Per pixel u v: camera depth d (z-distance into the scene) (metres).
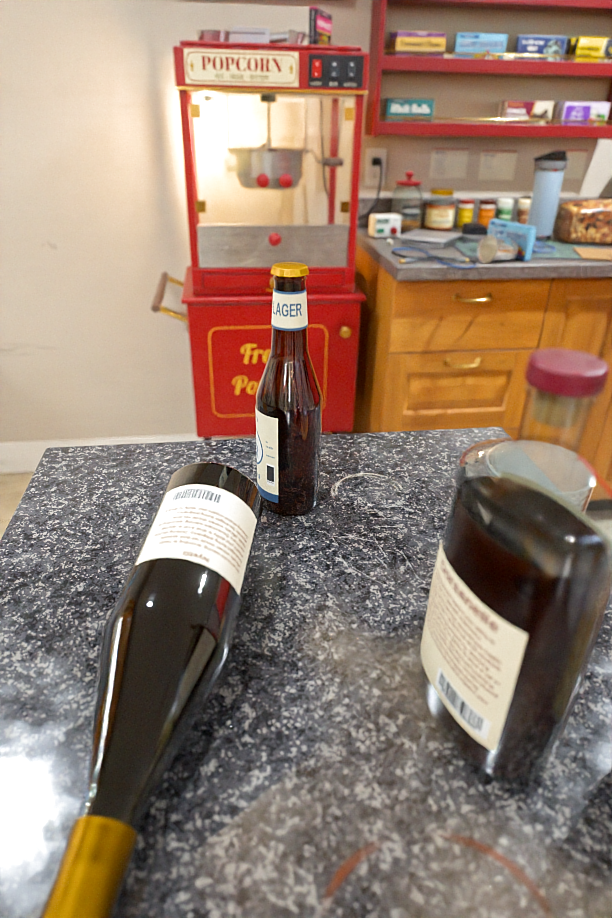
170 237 2.061
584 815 0.337
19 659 0.425
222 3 1.771
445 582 0.348
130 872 0.307
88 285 2.101
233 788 0.346
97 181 1.950
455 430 0.747
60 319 2.144
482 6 1.810
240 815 0.333
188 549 0.397
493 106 1.988
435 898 0.300
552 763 0.363
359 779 0.352
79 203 1.974
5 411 2.280
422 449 0.703
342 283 1.744
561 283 1.694
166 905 0.295
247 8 1.785
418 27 1.855
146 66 1.820
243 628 0.454
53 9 1.727
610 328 1.786
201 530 0.412
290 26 1.819
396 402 1.806
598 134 1.962
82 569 0.509
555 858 0.317
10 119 1.840
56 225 1.997
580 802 0.343
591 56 1.853
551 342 1.778
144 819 0.331
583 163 2.121
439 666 0.365
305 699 0.400
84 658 0.427
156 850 0.317
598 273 1.666
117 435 2.387
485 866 0.313
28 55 1.770
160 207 2.012
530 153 2.083
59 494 0.608
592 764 0.363
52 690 0.403
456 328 1.717
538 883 0.306
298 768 0.358
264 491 0.576
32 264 2.045
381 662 0.428
